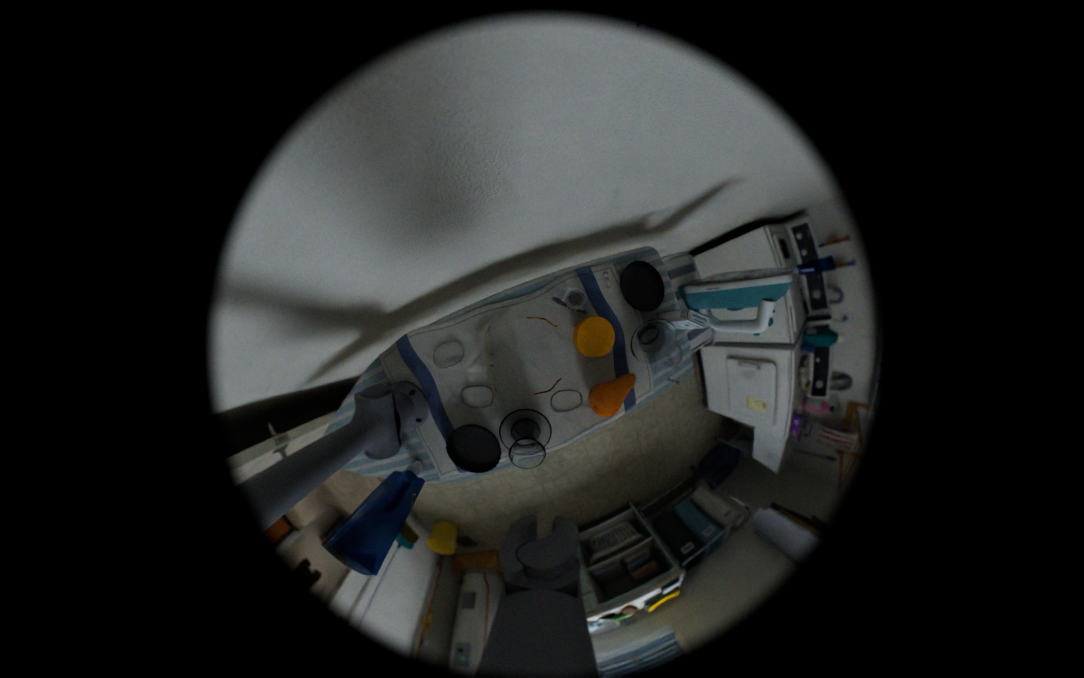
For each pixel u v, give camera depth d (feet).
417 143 0.242
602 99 0.244
